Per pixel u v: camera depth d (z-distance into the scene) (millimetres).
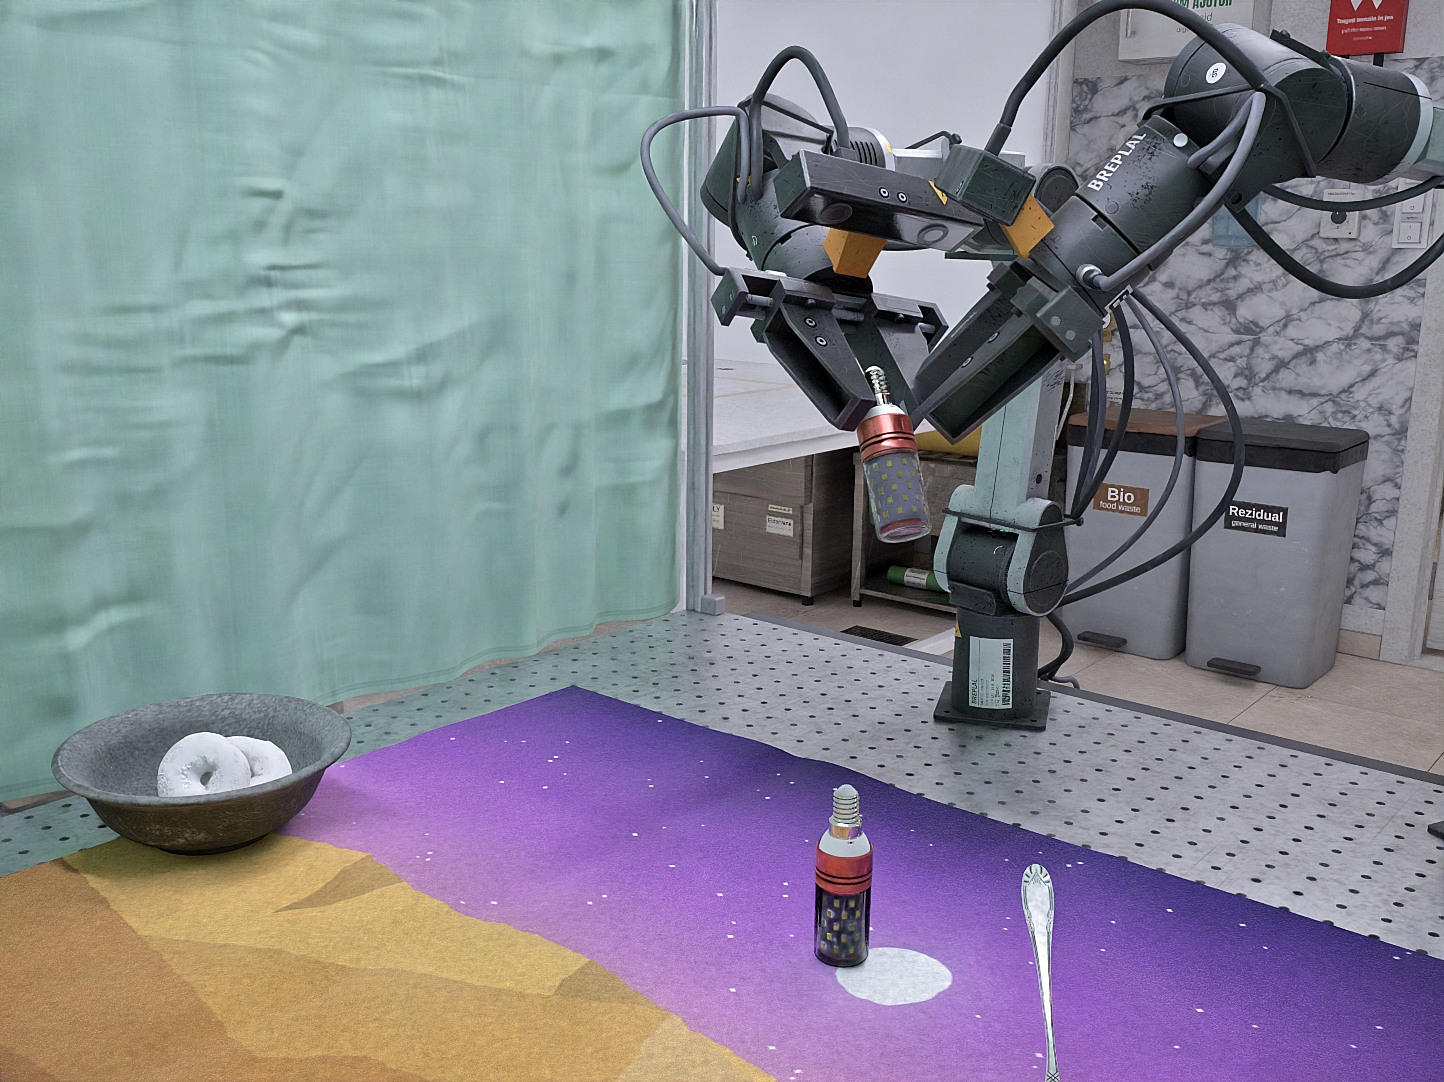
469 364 1183
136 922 774
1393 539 3526
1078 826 923
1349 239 3473
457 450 1181
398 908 784
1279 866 868
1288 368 3620
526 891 815
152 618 998
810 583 3984
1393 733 3075
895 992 710
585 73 1225
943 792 976
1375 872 862
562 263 1245
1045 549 1074
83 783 820
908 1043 665
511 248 1186
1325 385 3568
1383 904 821
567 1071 641
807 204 734
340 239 1075
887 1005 698
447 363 1153
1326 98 656
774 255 808
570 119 1221
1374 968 742
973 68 3107
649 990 707
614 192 1291
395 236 1098
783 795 949
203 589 1025
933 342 834
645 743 1050
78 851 860
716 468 2313
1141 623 3582
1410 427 3454
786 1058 649
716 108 812
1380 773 1019
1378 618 3583
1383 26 3306
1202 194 677
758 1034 670
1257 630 3390
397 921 772
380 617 1154
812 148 846
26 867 847
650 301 1328
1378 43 3319
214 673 1045
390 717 1110
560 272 1246
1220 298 3702
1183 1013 694
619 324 1321
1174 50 3540
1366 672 3500
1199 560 3450
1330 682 3419
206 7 953
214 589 1036
